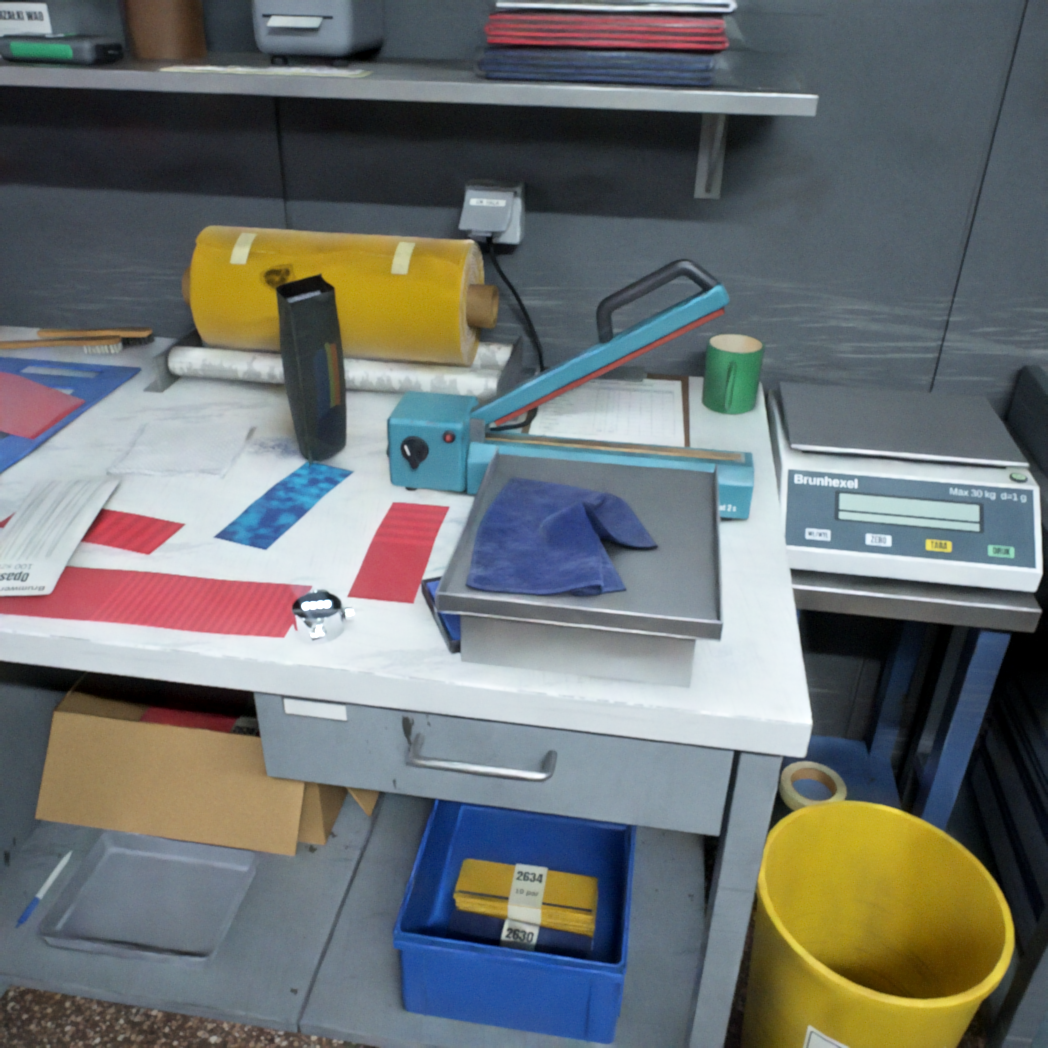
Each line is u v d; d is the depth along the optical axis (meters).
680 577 0.905
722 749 0.887
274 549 1.054
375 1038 1.290
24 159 1.515
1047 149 1.285
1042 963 1.168
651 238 1.424
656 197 1.394
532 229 1.445
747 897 0.987
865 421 1.334
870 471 1.246
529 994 1.250
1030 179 1.306
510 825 1.597
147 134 1.465
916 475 1.239
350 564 1.030
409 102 1.382
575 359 1.088
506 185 1.380
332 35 1.191
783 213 1.378
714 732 0.847
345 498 1.155
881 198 1.347
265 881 1.499
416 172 1.430
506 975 1.238
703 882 1.511
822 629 1.716
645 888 1.499
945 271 1.382
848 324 1.441
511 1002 1.265
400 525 1.101
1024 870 1.410
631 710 0.849
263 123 1.429
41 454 1.242
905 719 1.785
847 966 1.435
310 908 1.458
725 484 1.100
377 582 1.000
